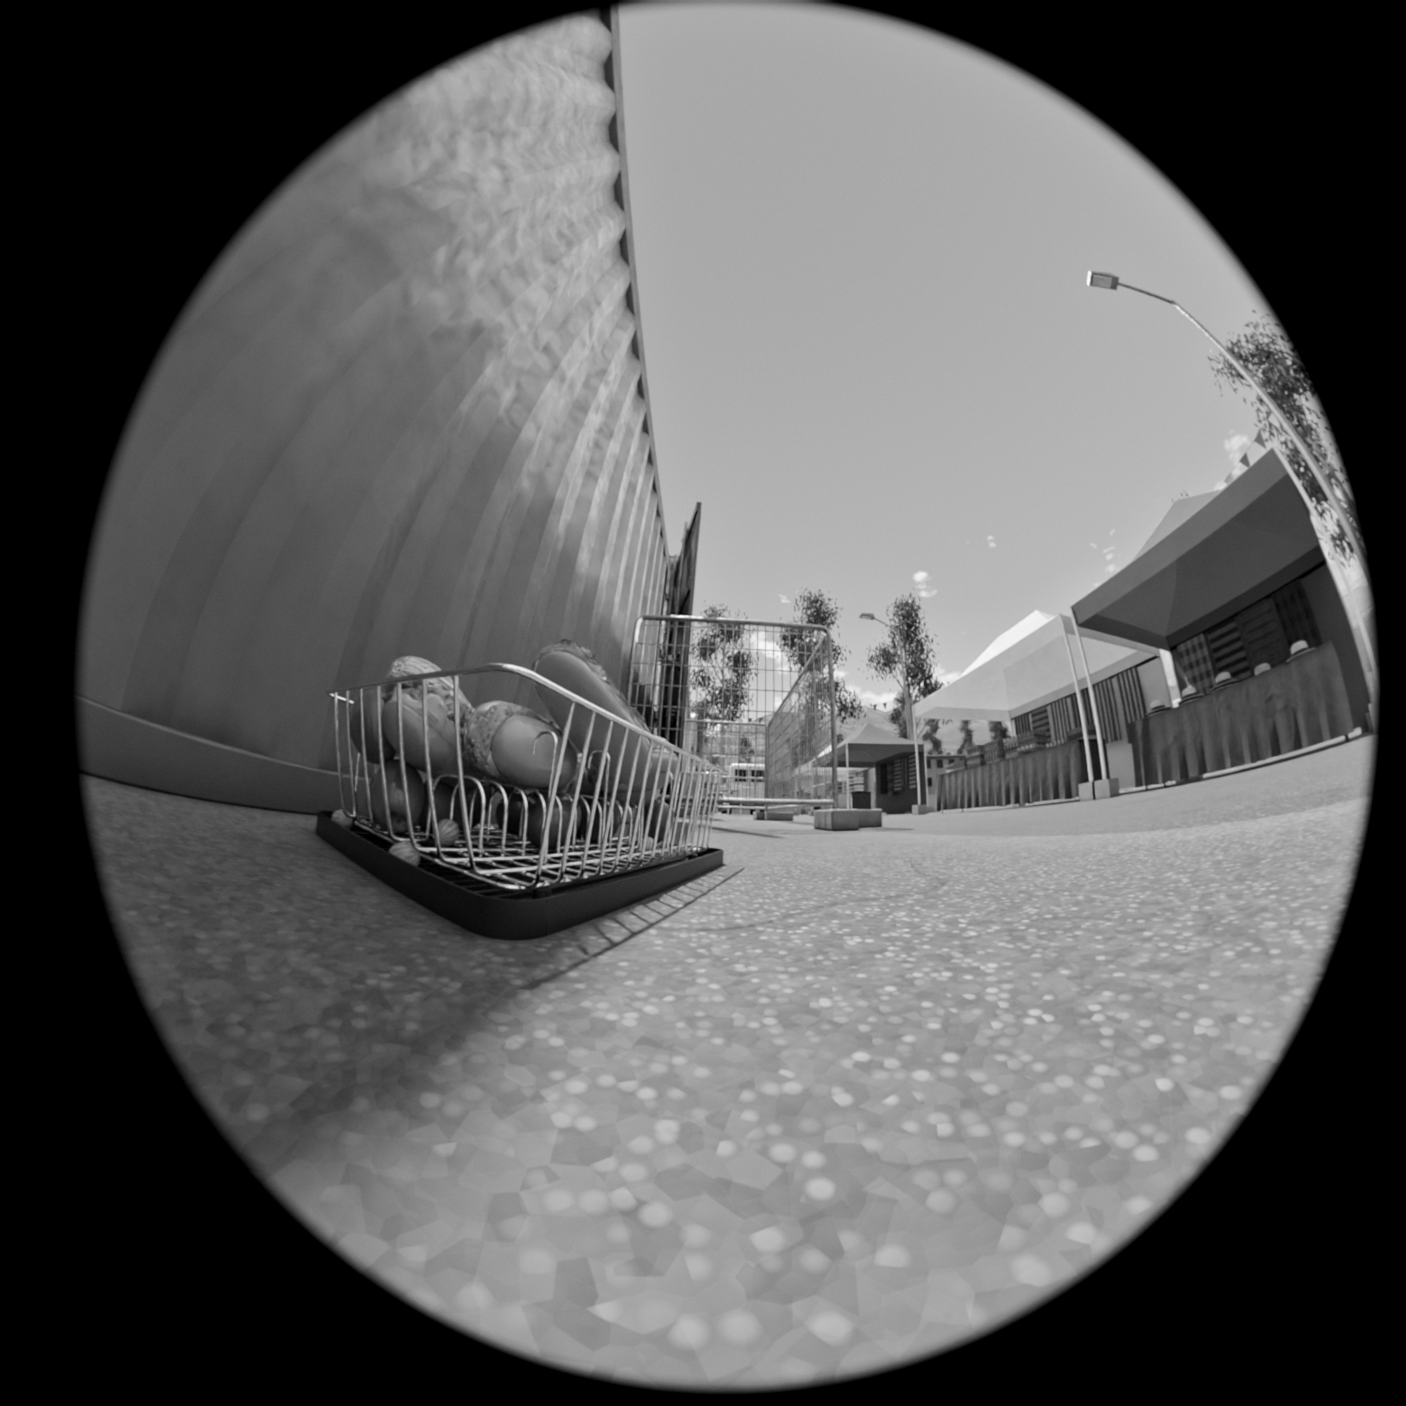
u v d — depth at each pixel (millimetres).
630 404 1782
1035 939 147
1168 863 188
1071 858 340
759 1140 55
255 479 184
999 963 132
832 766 2043
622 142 618
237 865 94
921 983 131
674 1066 84
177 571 107
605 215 803
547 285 646
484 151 235
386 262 214
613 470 1674
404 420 391
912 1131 50
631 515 2016
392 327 307
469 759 284
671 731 2608
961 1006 104
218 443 114
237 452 142
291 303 121
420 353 386
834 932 221
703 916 262
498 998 102
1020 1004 92
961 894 284
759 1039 101
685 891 348
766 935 220
